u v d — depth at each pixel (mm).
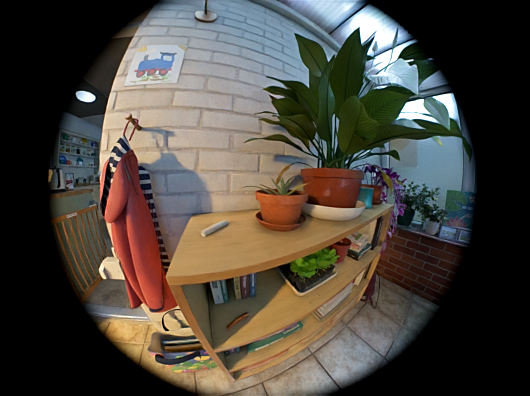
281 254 190
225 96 369
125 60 180
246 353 266
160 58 238
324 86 167
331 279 399
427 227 522
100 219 1551
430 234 492
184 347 260
